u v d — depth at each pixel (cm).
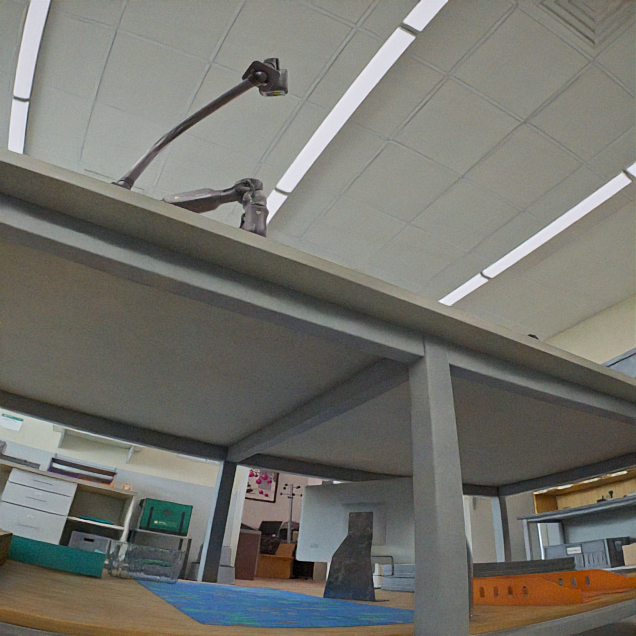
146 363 91.3
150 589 68.3
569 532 333.5
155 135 274.5
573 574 80.9
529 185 295.2
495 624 47.8
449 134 265.6
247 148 283.3
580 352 424.0
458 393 96.0
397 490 106.5
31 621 27.3
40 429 352.4
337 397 91.6
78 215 54.2
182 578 292.1
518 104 241.6
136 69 231.5
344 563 94.5
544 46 206.6
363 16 202.3
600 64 210.1
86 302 72.2
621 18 182.6
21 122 254.1
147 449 393.1
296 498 769.1
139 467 377.7
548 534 350.3
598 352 404.1
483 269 375.1
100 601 44.0
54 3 188.4
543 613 52.2
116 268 54.9
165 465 391.5
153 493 367.8
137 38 213.3
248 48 221.3
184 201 100.6
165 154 288.1
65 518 270.6
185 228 55.9
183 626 37.2
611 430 119.0
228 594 80.2
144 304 71.7
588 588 75.8
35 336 84.7
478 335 74.6
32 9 184.8
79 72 230.6
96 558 75.8
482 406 102.3
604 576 74.8
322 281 64.1
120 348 86.2
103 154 287.7
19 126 256.5
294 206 327.3
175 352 85.9
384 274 390.5
